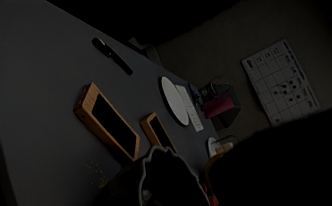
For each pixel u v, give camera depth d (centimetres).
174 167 45.2
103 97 46.9
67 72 43.6
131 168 32.5
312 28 284.3
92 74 51.1
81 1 64.7
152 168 42.7
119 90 58.7
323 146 6.2
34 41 38.7
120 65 65.5
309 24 286.1
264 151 8.2
